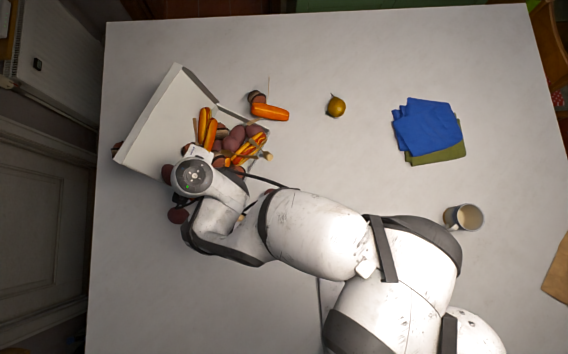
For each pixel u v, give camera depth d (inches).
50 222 58.60
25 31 47.45
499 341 11.75
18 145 51.14
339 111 36.40
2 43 42.26
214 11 81.71
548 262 35.04
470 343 11.52
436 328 11.27
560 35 67.28
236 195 22.23
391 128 38.27
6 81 43.84
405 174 37.04
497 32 41.32
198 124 34.88
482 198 36.52
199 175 20.00
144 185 36.43
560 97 56.66
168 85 28.60
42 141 53.60
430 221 13.28
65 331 56.67
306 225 12.46
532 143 38.05
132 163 29.38
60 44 55.65
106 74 39.42
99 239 35.06
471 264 34.91
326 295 33.49
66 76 56.56
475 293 34.25
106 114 38.27
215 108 37.36
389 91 39.33
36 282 54.48
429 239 12.34
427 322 10.92
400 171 37.12
